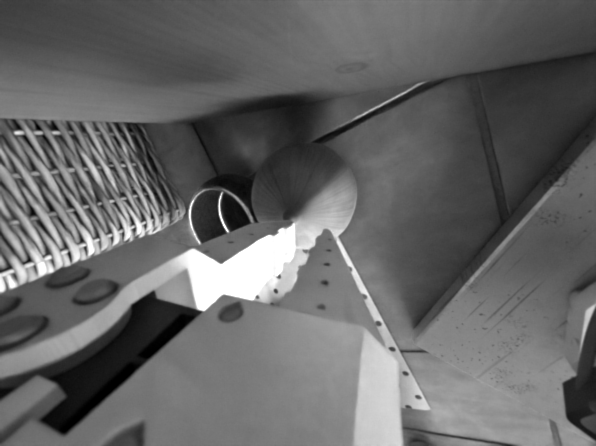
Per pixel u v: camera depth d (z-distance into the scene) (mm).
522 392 169
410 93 146
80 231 178
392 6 52
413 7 54
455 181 152
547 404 165
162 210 238
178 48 62
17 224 153
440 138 147
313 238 148
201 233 223
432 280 182
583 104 118
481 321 162
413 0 51
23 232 154
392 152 160
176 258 51
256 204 151
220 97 125
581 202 119
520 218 135
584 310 124
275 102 156
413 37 71
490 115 133
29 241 154
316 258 73
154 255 52
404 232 177
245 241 83
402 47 78
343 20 56
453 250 168
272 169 142
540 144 130
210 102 135
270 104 161
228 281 70
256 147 201
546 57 110
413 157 156
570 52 106
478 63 109
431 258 176
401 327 209
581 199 119
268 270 94
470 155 144
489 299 154
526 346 156
